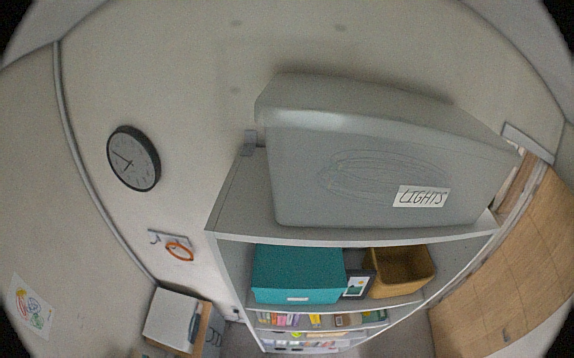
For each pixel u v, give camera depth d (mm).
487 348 560
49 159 406
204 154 599
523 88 318
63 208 501
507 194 2548
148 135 561
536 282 389
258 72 455
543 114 325
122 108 498
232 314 1557
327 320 817
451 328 1146
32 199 303
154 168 589
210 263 983
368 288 582
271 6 352
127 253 985
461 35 312
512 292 605
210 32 388
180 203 731
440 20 306
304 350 1410
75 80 401
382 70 428
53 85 337
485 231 318
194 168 631
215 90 483
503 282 746
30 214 284
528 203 678
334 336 984
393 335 1501
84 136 553
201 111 517
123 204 773
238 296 504
